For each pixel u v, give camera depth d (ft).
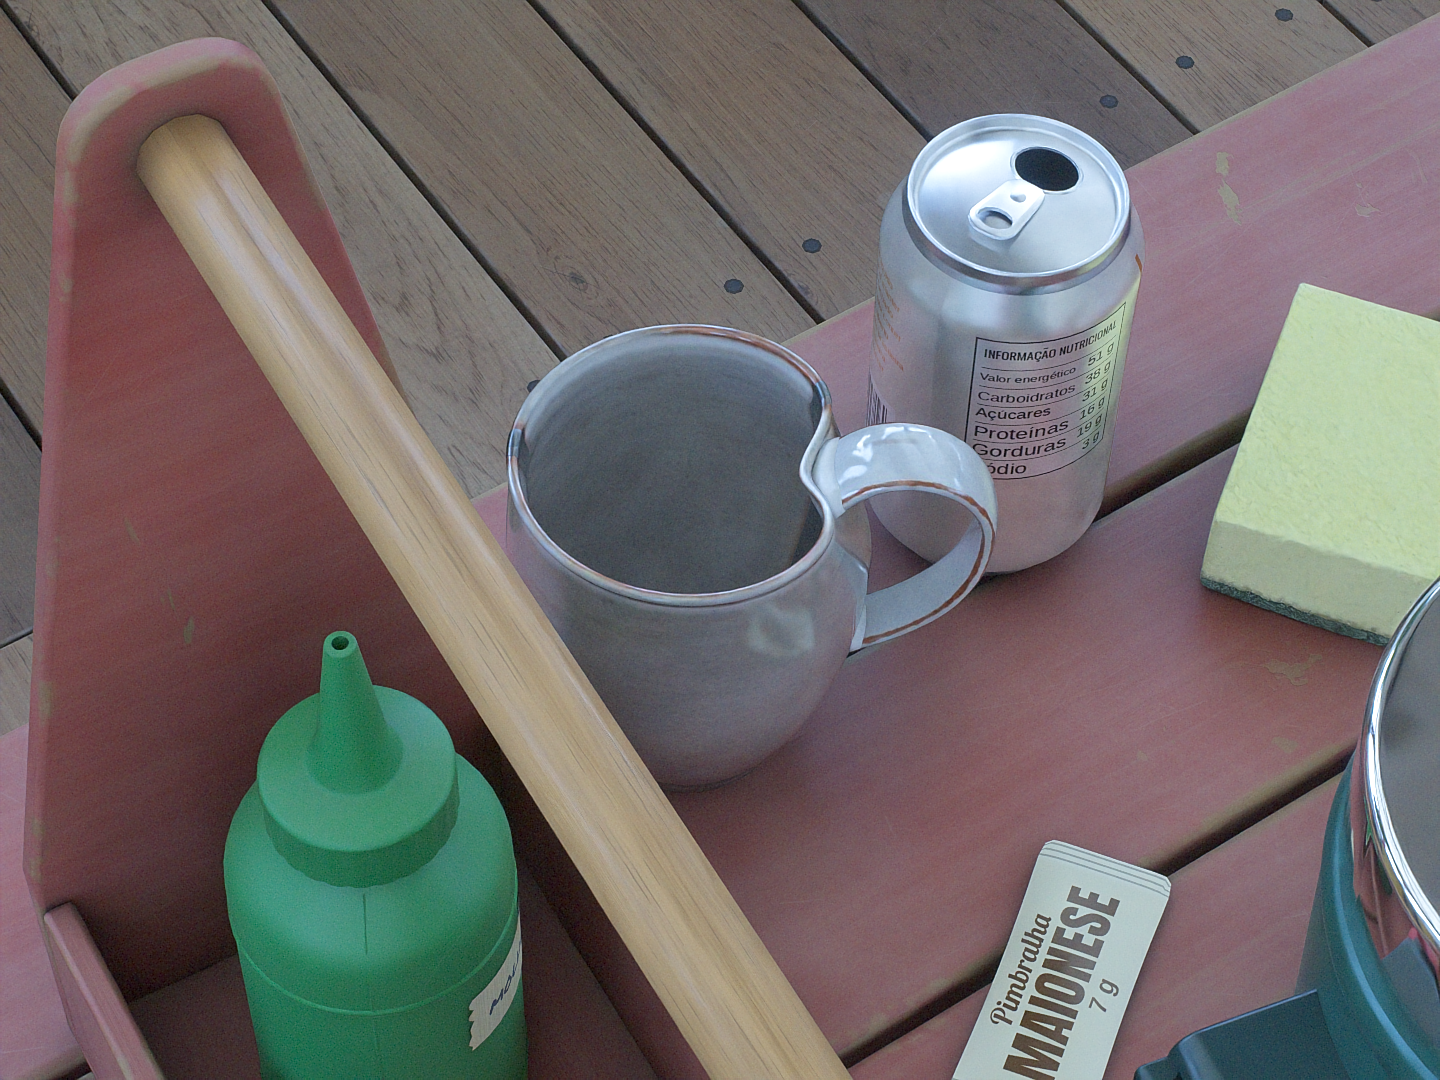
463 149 6.576
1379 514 2.852
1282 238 3.179
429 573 1.748
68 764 2.348
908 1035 2.653
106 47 6.734
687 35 6.779
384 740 2.193
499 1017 2.400
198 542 2.241
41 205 6.466
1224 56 6.767
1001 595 2.916
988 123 2.712
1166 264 3.156
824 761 2.808
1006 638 2.888
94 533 2.177
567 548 2.767
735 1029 1.582
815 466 2.586
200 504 2.212
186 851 2.507
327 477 2.263
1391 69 3.320
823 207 6.495
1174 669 2.871
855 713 2.838
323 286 1.874
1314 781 2.829
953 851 2.756
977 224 2.636
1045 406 2.709
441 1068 2.384
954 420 2.733
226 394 2.144
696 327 2.651
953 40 6.782
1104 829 2.771
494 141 6.590
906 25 6.807
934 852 2.755
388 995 2.278
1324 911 1.554
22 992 2.662
